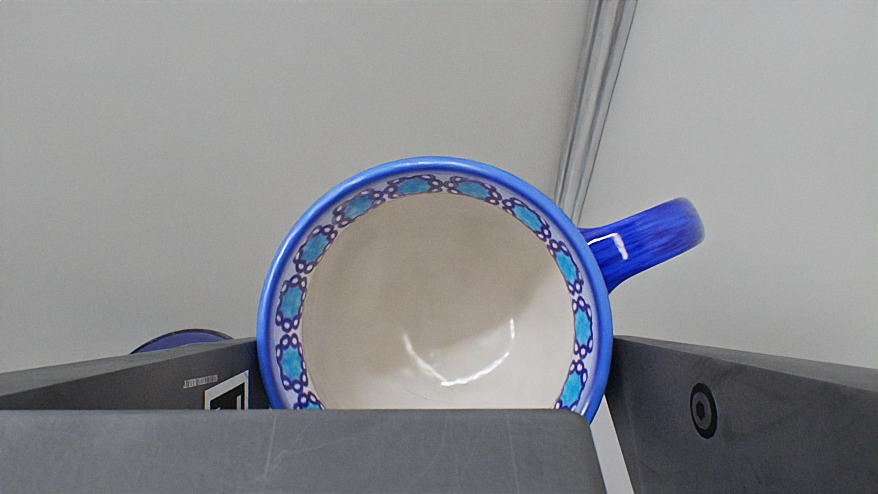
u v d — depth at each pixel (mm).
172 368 85
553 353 180
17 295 383
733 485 76
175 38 273
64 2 244
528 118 407
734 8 256
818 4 214
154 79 287
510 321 197
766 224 280
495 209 178
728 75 273
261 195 382
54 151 302
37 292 387
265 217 401
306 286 135
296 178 379
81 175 321
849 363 256
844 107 217
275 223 410
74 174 318
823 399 58
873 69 202
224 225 394
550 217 119
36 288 384
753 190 281
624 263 129
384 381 193
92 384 65
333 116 346
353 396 178
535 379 182
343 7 289
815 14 217
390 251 196
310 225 124
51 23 250
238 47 288
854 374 64
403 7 300
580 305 124
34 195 321
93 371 70
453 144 403
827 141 230
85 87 279
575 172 448
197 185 355
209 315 480
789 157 252
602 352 116
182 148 328
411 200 177
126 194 343
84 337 447
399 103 355
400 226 190
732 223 305
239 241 413
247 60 296
